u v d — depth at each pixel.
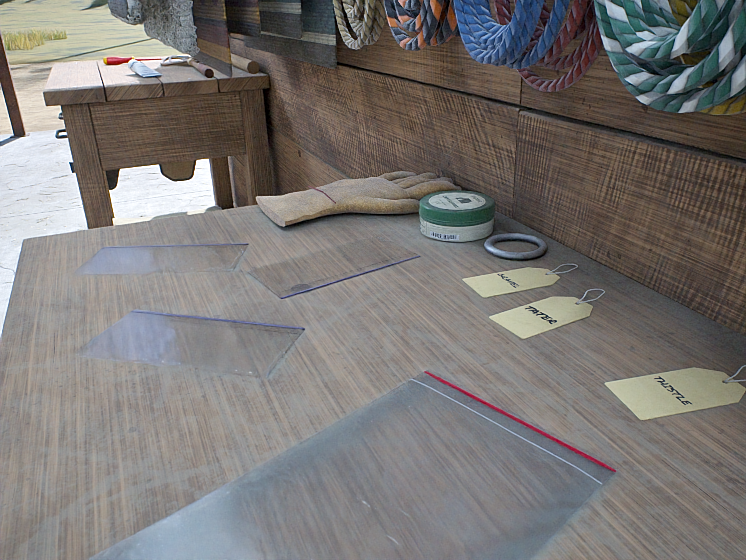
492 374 0.471
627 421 0.416
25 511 0.356
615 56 0.347
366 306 0.578
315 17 1.120
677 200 0.556
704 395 0.439
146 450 0.402
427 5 0.564
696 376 0.460
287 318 0.561
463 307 0.572
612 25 0.336
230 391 0.459
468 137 0.858
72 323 0.562
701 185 0.530
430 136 0.957
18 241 3.092
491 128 0.803
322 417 0.428
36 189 3.939
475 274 0.637
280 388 0.461
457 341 0.517
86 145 1.647
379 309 0.572
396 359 0.494
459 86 0.858
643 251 0.604
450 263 0.664
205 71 1.702
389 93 1.063
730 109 0.335
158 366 0.493
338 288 0.615
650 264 0.598
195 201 3.624
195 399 0.451
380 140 1.134
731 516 0.340
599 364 0.480
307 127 1.525
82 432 0.420
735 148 0.497
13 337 0.541
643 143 0.579
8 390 0.468
